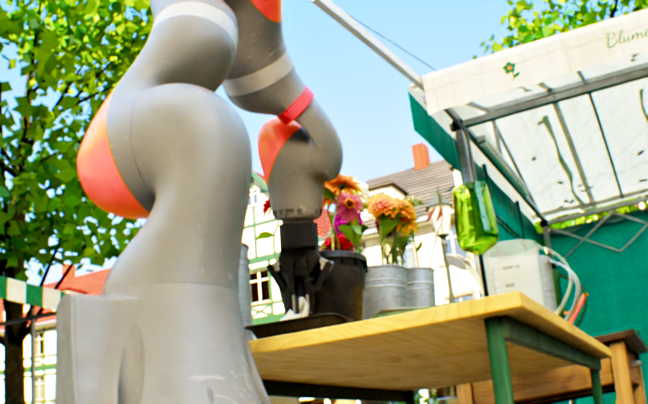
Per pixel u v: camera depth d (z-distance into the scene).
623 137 5.360
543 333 1.102
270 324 1.049
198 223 0.829
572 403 5.632
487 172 5.072
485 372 1.672
